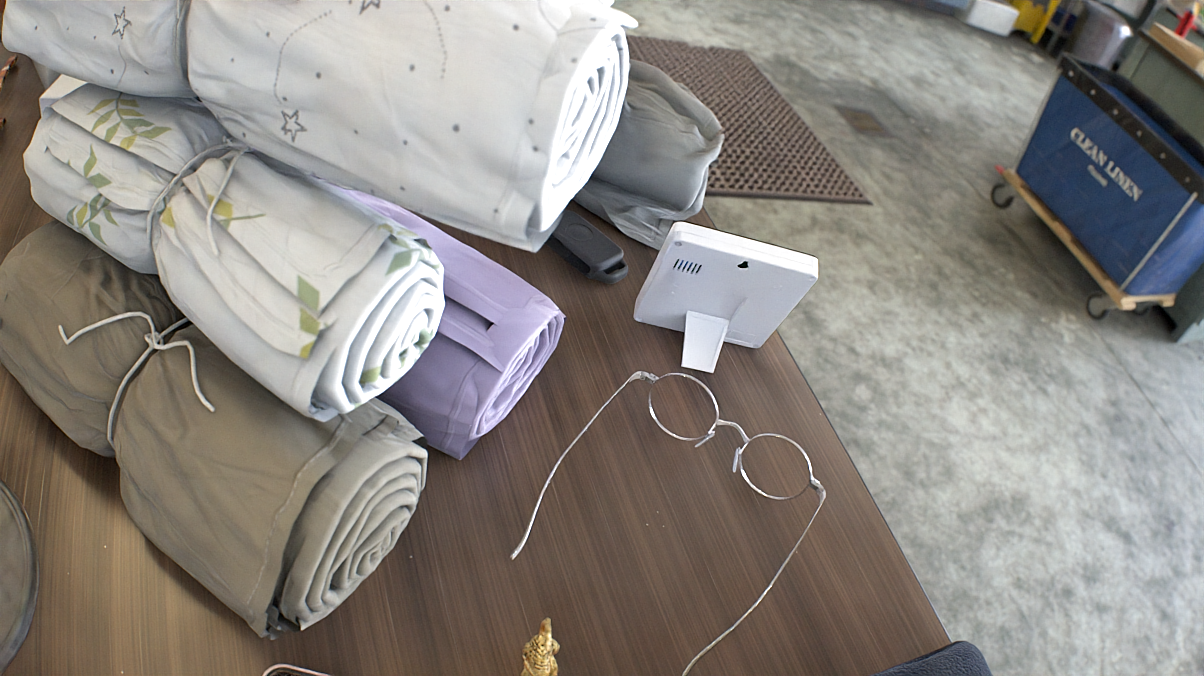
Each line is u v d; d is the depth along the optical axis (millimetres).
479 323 417
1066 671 1297
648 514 442
